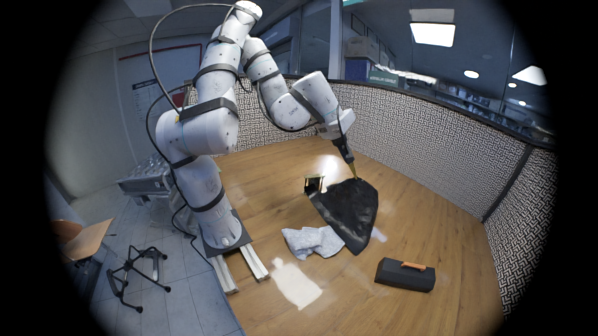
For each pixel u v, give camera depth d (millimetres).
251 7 232
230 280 280
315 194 712
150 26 671
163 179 783
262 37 1875
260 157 1072
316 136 1593
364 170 977
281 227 539
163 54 1319
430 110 639
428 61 1573
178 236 1059
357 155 1205
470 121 407
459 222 433
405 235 464
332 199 617
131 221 901
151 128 1795
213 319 474
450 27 469
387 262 330
